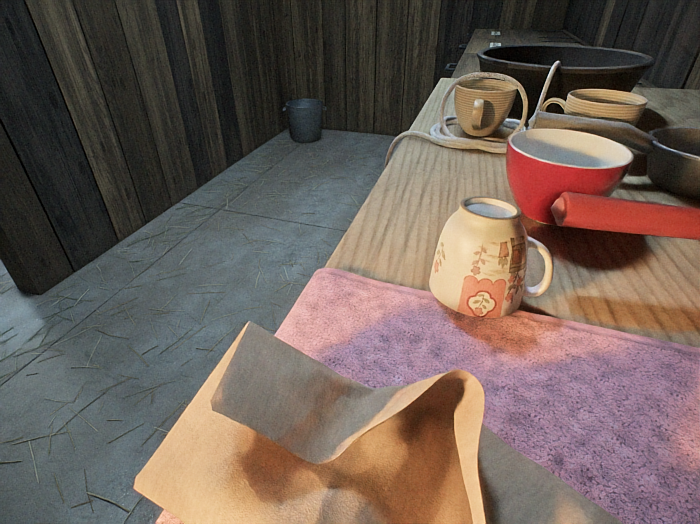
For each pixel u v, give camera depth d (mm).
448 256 256
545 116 441
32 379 1237
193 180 2350
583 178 313
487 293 247
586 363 226
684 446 185
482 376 219
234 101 2624
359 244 342
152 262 1759
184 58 2121
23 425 1107
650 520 160
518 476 157
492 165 488
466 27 2647
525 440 188
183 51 2106
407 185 442
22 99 1405
